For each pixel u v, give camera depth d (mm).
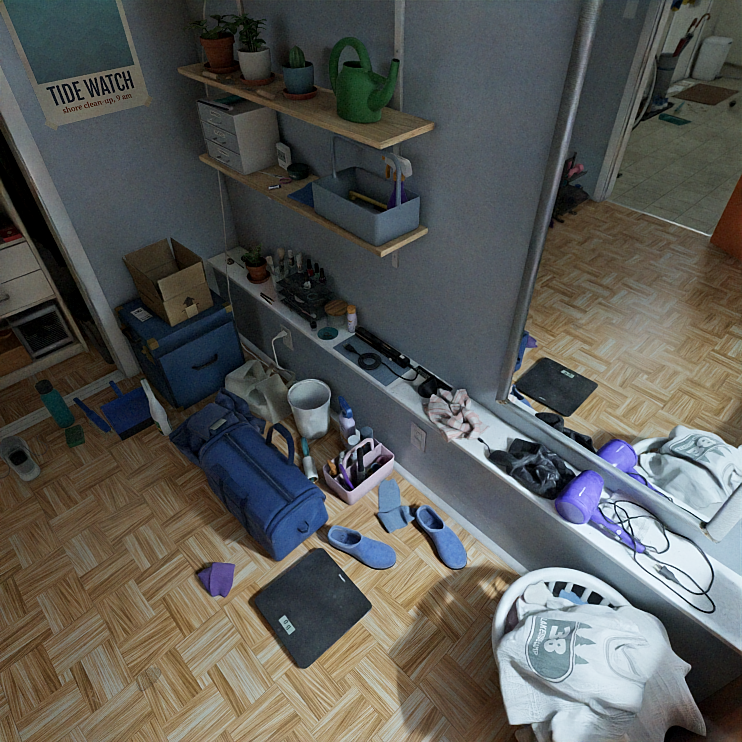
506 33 1106
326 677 1574
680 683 1179
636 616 1348
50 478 2121
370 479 1987
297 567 1803
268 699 1534
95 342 2550
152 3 1846
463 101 1264
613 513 1448
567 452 1598
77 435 2243
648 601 1404
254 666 1599
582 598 1520
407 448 1994
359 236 1502
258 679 1573
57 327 2540
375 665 1595
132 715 1510
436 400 1771
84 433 2292
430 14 1215
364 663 1600
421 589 1763
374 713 1503
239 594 1762
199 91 2109
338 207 1513
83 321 2711
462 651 1620
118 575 1818
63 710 1522
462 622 1683
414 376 1906
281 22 1598
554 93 1093
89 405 2415
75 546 1900
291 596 1730
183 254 2213
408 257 1700
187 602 1745
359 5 1351
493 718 1489
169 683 1569
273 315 2311
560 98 1089
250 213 2361
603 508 1464
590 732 1180
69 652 1638
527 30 1071
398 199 1424
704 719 1263
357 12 1367
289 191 1745
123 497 2049
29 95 1734
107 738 1471
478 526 1885
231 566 1814
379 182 1587
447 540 1825
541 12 1034
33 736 1477
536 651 1256
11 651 1643
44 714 1516
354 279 1999
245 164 1826
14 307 2338
